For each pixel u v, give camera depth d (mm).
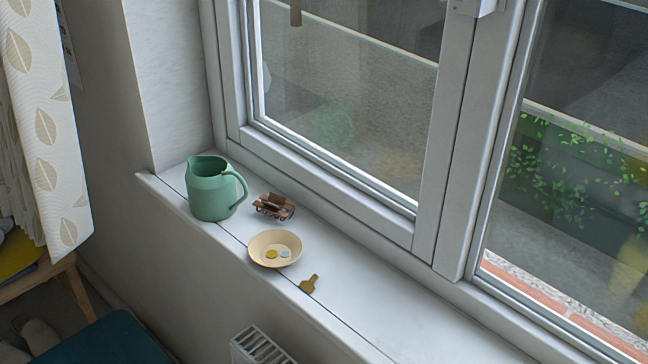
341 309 996
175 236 1374
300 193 1198
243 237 1136
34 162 1050
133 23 1087
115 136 1373
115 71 1207
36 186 1069
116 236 1737
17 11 931
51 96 1041
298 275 1058
